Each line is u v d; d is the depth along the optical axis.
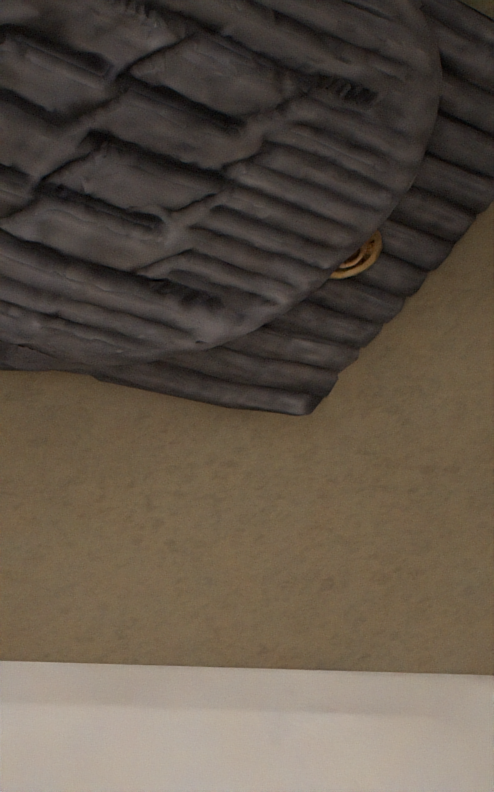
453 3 0.390
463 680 0.109
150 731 0.103
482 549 0.539
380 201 0.407
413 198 0.422
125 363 0.430
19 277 0.401
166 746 0.102
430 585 0.547
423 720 0.104
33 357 0.437
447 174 0.419
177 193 0.394
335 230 0.411
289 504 0.509
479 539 0.535
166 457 0.487
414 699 0.106
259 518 0.511
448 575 0.545
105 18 0.358
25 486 0.485
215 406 0.476
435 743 0.103
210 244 0.405
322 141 0.392
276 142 0.390
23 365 0.439
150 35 0.363
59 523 0.498
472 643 0.572
